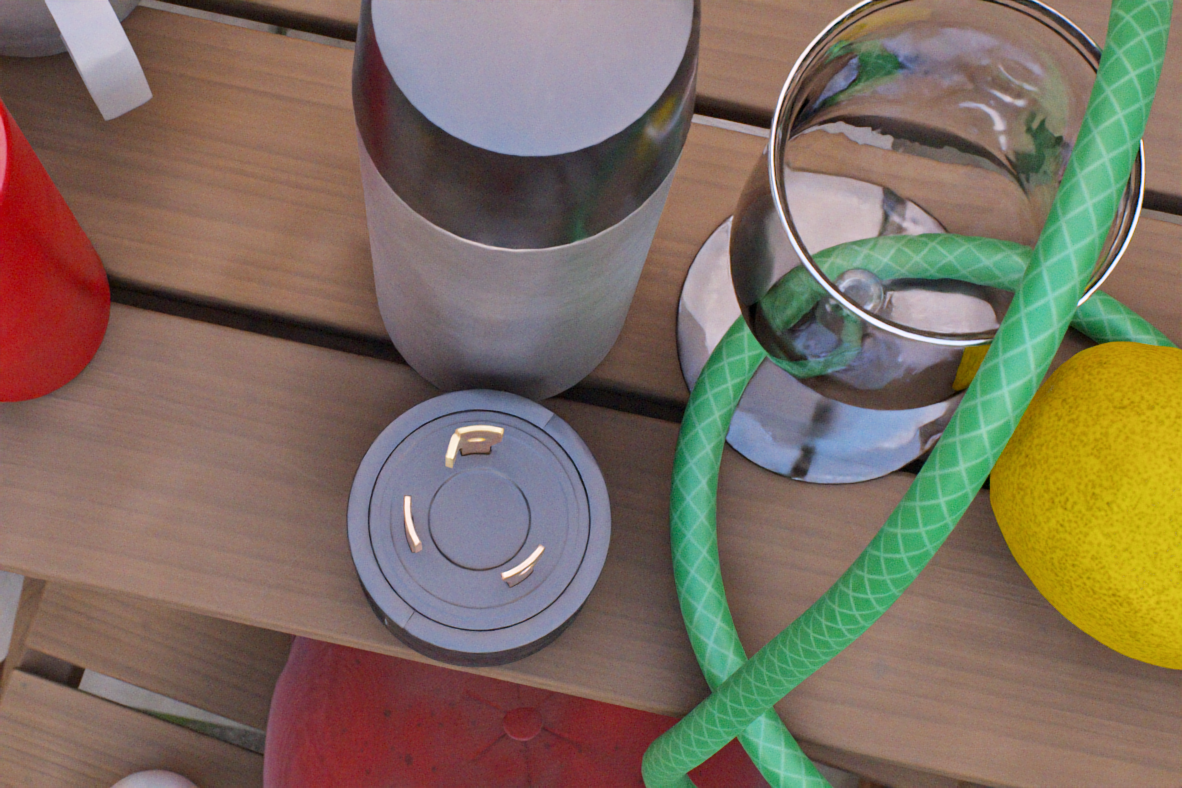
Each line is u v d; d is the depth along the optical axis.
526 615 0.653
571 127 0.476
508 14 0.480
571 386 0.713
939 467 0.537
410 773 0.880
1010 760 0.700
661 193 0.544
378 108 0.498
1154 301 0.722
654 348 0.719
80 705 0.983
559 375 0.683
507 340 0.621
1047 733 0.702
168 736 0.981
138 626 0.988
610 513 0.658
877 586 0.566
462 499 0.658
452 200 0.508
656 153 0.504
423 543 0.656
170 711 1.430
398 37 0.479
